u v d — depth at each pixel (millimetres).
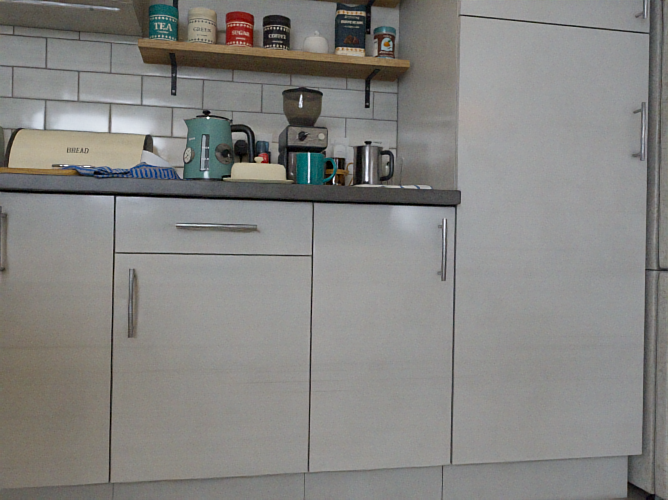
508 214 1779
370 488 1767
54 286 1539
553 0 1806
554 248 1808
